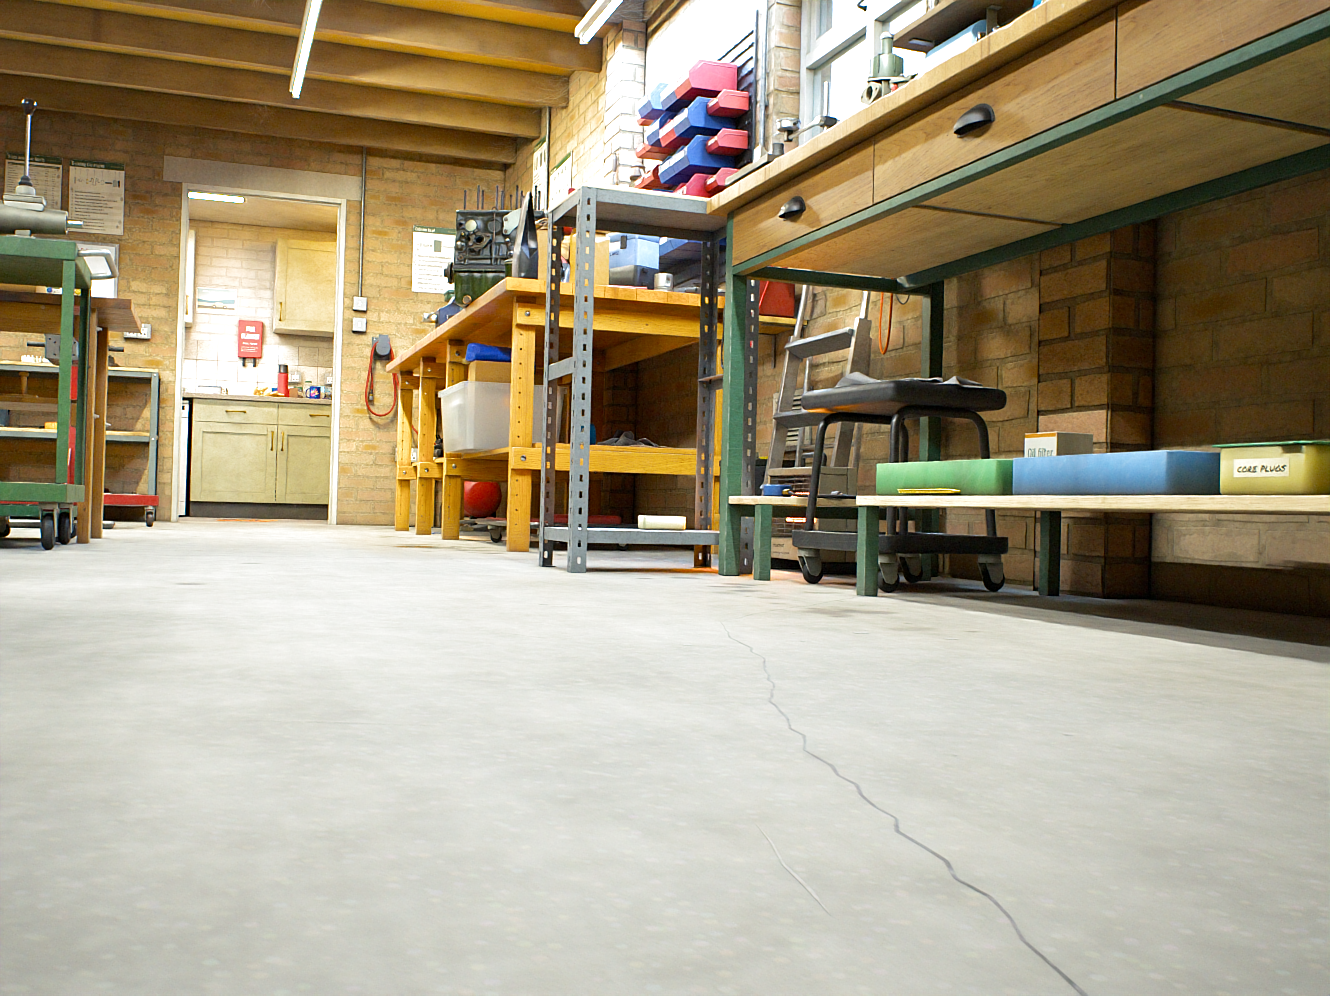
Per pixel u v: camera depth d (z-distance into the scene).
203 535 4.896
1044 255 2.616
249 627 1.472
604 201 2.900
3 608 1.620
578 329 2.874
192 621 1.523
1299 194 2.129
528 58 5.938
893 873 0.532
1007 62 1.919
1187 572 2.354
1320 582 2.068
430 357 5.850
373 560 3.216
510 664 1.198
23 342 7.059
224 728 0.824
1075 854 0.568
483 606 1.867
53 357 5.322
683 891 0.500
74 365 5.619
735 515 2.921
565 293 4.012
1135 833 0.609
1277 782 0.735
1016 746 0.835
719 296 4.200
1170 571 2.397
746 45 4.367
